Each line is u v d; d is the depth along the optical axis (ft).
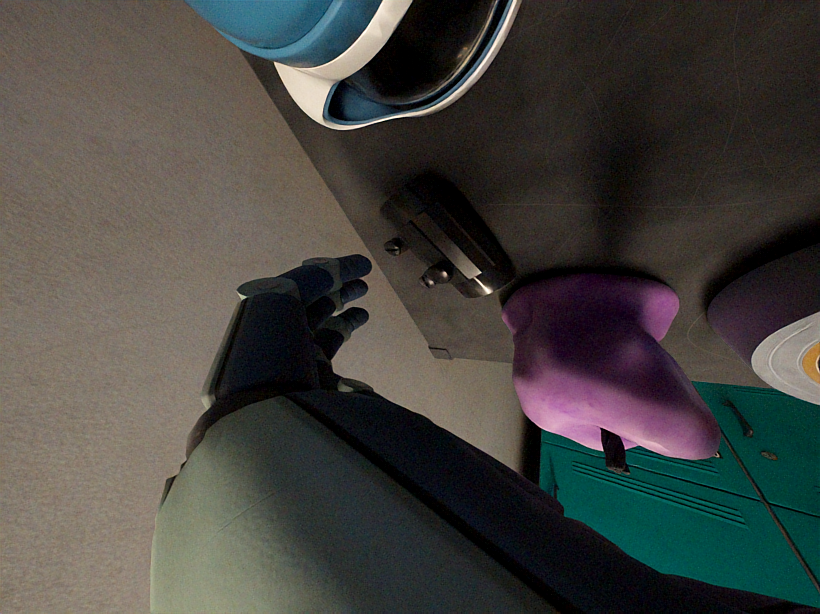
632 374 0.278
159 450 0.445
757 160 0.285
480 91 0.346
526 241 0.475
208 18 0.174
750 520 1.755
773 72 0.242
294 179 0.728
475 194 0.452
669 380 0.268
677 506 1.942
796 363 0.313
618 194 0.362
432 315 0.789
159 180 0.479
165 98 0.497
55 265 0.372
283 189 0.696
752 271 0.356
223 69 0.593
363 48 0.197
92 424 0.387
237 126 0.608
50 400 0.358
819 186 0.279
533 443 3.892
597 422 0.280
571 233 0.430
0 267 0.335
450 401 1.486
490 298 0.625
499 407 2.400
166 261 0.476
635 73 0.278
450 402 1.485
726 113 0.271
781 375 0.332
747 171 0.294
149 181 0.467
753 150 0.281
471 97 0.355
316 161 0.551
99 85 0.425
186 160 0.517
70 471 0.366
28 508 0.336
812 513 1.691
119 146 0.438
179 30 0.527
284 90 0.466
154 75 0.486
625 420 0.256
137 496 0.419
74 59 0.405
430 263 0.504
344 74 0.228
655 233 0.377
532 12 0.278
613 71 0.283
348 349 0.844
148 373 0.443
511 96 0.336
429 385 1.290
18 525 0.329
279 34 0.169
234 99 0.608
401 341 1.113
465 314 0.714
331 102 0.371
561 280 0.452
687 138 0.296
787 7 0.217
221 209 0.563
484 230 0.497
